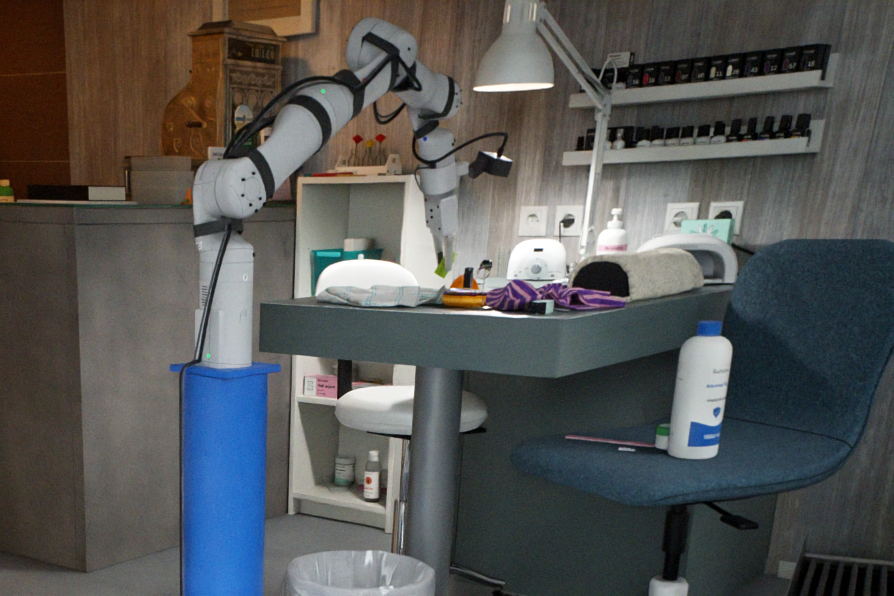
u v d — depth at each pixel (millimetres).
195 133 3975
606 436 2655
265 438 2212
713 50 3353
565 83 3600
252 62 3946
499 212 3798
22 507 3647
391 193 3990
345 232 4111
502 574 3378
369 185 4034
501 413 3274
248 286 2126
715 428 2393
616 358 2434
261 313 2641
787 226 3327
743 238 3395
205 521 2210
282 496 4185
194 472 2198
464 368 2367
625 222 3574
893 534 3332
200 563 2239
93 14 4631
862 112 3181
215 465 2173
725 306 2802
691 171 3441
